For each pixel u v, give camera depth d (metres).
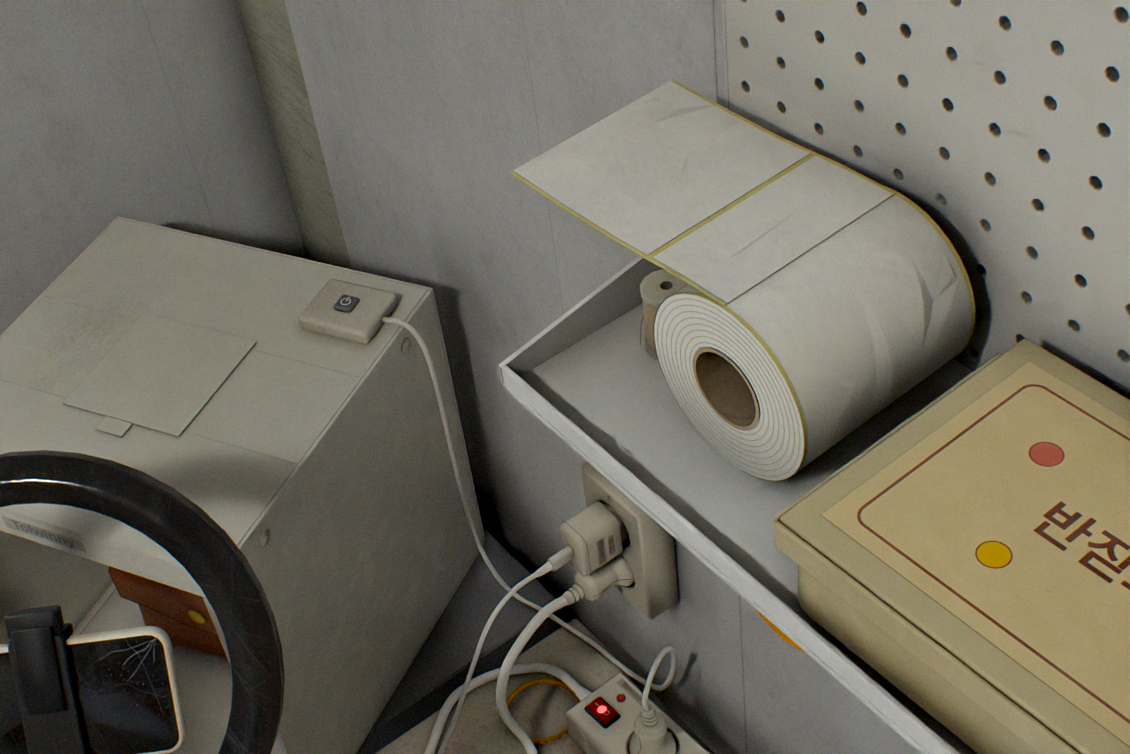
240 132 1.437
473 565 1.421
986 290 0.707
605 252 1.035
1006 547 0.596
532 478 1.349
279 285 1.256
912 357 0.682
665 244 0.692
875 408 0.687
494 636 1.363
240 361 1.194
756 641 1.141
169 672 0.913
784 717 1.166
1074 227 0.643
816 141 0.755
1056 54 0.606
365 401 1.176
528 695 1.316
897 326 0.672
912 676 0.603
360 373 1.173
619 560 1.186
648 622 1.294
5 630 1.328
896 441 0.640
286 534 1.114
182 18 1.343
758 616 1.117
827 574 0.606
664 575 1.184
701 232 0.694
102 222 1.397
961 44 0.644
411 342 1.221
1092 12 0.581
